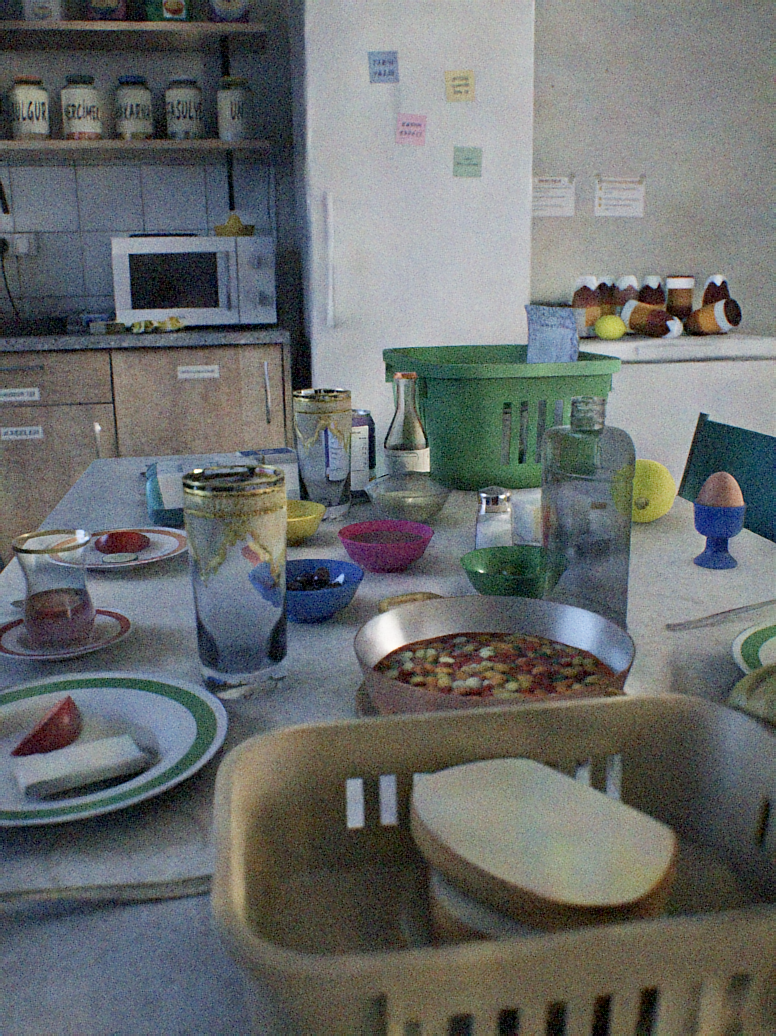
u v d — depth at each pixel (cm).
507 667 61.4
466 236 251.4
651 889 33.1
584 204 319.2
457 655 64.6
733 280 333.6
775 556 94.9
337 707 62.6
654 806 46.6
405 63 238.6
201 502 60.2
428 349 155.3
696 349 271.3
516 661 62.7
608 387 127.8
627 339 281.8
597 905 32.3
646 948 29.2
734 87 317.3
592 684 60.4
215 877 32.4
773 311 338.7
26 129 270.2
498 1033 34.5
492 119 245.2
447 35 238.5
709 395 279.3
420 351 155.0
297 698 64.0
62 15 269.4
